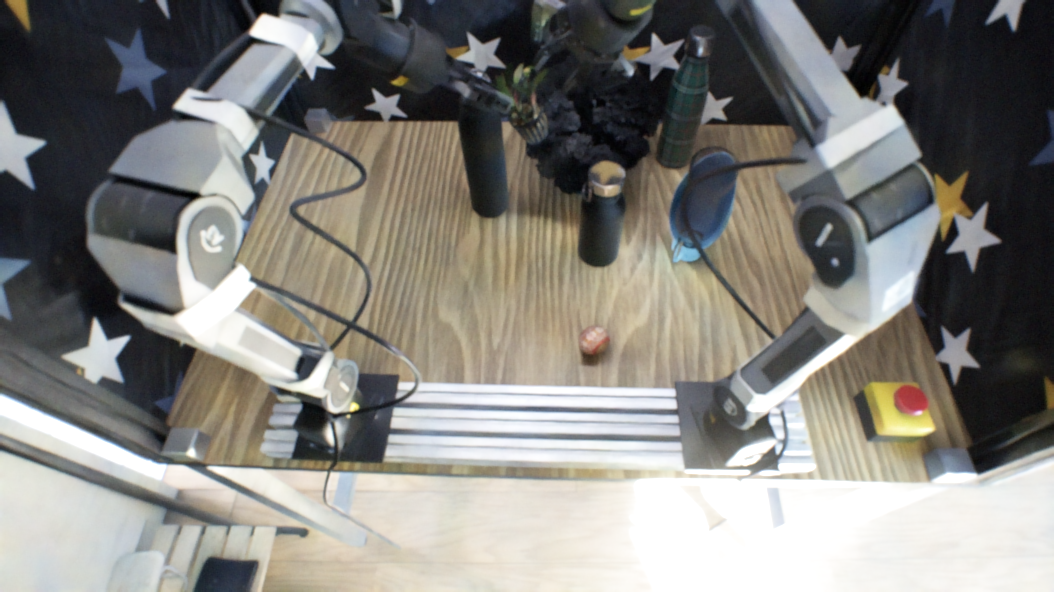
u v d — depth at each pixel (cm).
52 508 117.7
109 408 62.8
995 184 69.2
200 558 131.1
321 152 108.4
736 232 94.4
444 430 72.1
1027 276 64.1
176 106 39.0
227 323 43.3
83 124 62.1
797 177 36.5
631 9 48.5
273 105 43.5
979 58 72.1
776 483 71.0
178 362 78.9
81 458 123.9
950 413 74.7
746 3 35.7
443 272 90.6
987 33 70.7
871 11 89.6
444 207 99.1
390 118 112.7
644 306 86.1
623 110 82.0
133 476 139.7
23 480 111.2
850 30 92.6
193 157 37.3
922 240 37.0
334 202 100.4
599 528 149.1
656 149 104.2
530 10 92.1
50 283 58.4
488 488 156.0
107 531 132.6
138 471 147.0
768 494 132.5
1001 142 68.3
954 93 76.8
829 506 101.2
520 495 154.7
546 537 148.1
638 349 81.7
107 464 131.3
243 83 41.5
